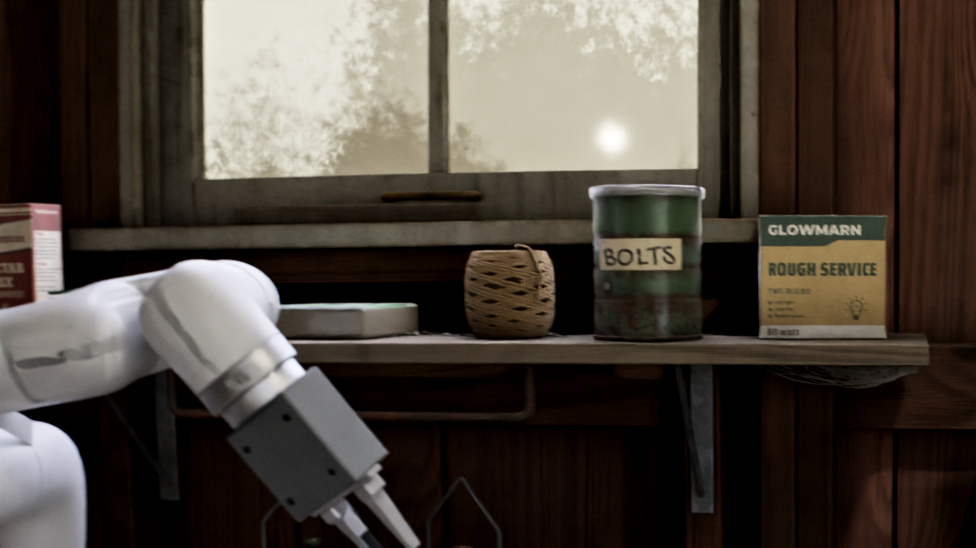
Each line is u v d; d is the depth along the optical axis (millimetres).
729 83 1367
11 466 970
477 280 1217
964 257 1415
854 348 1142
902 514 1446
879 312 1219
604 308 1187
